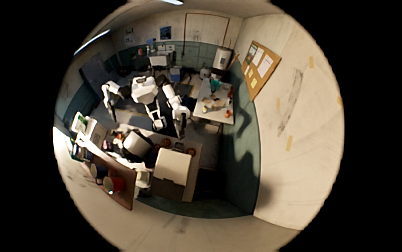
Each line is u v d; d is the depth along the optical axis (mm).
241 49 1318
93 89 1458
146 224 195
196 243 147
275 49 409
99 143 689
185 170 489
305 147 231
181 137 742
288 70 341
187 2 411
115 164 327
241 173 822
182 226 271
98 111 1892
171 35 1721
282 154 396
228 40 1704
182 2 365
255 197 478
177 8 724
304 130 255
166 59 2072
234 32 1409
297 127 311
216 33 1575
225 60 2016
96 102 2008
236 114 1359
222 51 1792
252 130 835
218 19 1130
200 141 1915
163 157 506
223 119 1322
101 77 1622
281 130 448
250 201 507
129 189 290
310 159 179
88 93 1426
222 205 684
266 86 651
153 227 194
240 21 1012
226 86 1624
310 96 200
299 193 161
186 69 2931
